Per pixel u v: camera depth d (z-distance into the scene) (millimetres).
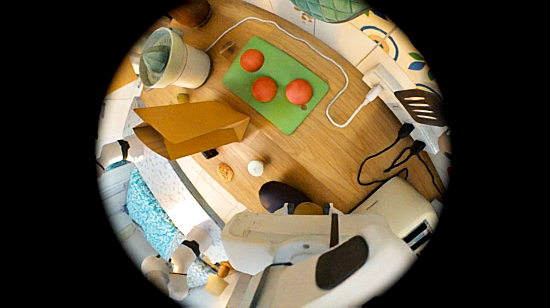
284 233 144
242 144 464
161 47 248
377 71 231
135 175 1467
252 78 391
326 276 51
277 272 73
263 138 442
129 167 1705
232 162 492
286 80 372
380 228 51
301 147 422
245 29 356
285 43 347
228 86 414
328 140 398
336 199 440
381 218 134
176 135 199
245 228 154
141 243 2828
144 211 1499
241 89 408
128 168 1692
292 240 116
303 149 423
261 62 362
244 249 118
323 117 384
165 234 1482
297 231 143
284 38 343
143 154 660
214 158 507
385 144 357
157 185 702
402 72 189
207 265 1346
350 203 432
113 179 1465
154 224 1500
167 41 263
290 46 347
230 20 354
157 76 298
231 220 165
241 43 373
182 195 653
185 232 763
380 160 373
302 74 358
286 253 117
